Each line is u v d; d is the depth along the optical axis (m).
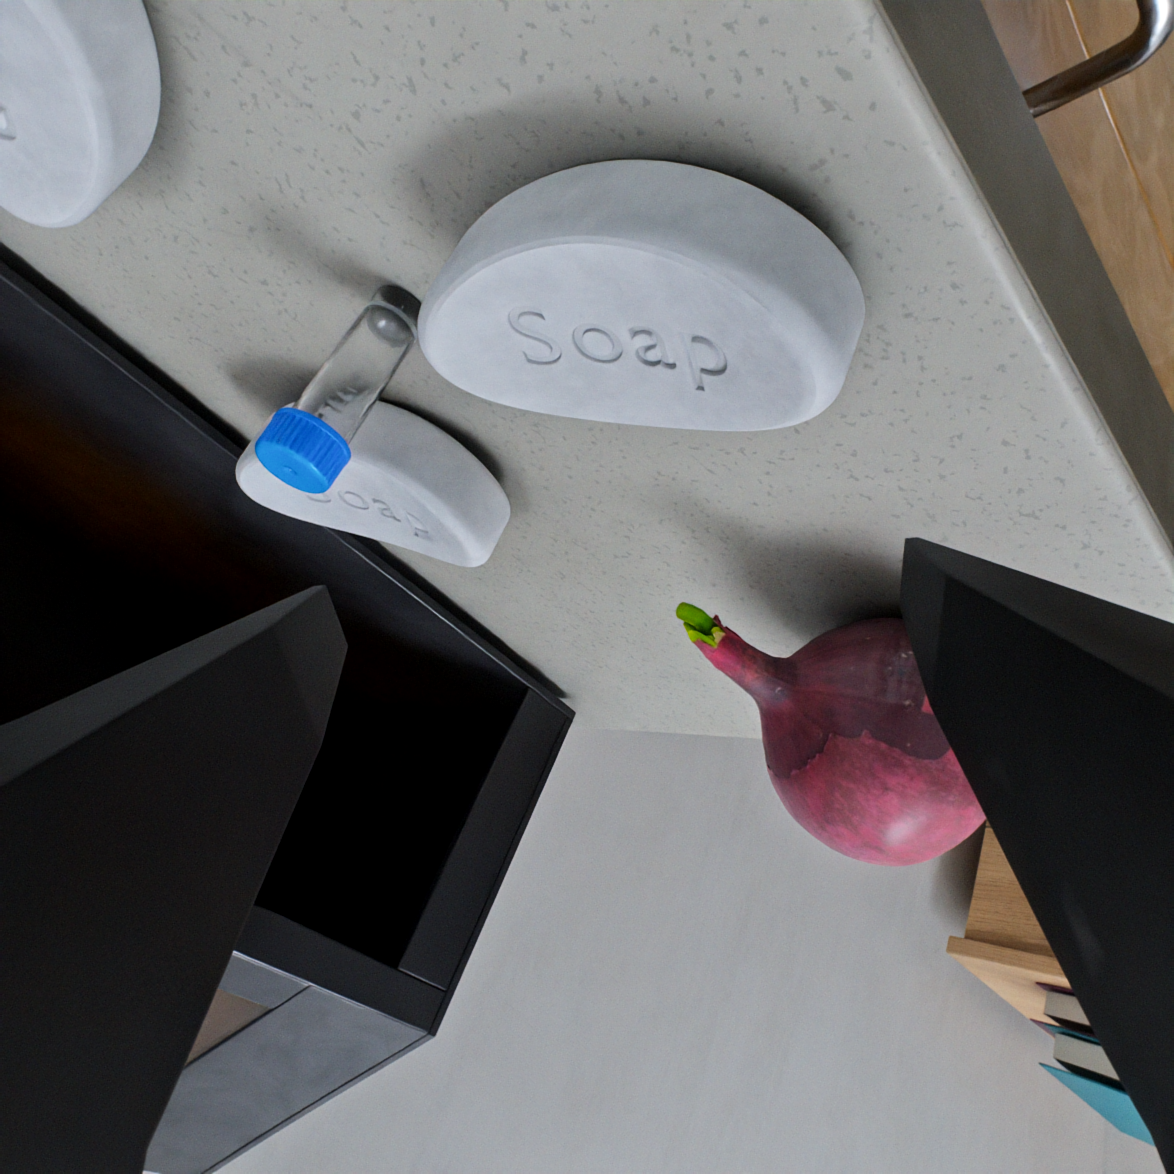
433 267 0.227
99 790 0.074
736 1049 1.021
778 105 0.157
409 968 0.387
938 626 0.095
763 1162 1.034
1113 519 0.209
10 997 0.066
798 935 1.114
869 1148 1.173
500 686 0.461
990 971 1.258
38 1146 0.069
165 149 0.228
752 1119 1.028
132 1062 0.078
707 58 0.155
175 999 0.083
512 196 0.184
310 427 0.214
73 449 0.407
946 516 0.231
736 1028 1.024
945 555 0.097
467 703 0.511
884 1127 1.200
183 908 0.084
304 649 0.105
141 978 0.079
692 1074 0.971
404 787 0.512
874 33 0.142
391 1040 0.390
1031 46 0.272
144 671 0.087
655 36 0.155
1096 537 0.217
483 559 0.287
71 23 0.174
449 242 0.217
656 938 0.953
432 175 0.201
